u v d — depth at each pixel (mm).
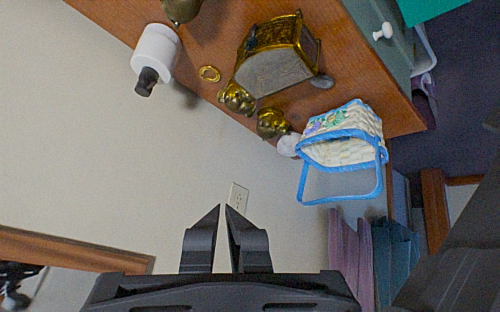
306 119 737
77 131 544
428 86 1319
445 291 101
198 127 745
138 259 555
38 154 497
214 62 610
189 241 181
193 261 172
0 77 485
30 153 490
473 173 2401
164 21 539
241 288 144
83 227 520
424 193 2402
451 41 1361
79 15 593
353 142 711
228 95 621
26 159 485
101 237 537
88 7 549
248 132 880
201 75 656
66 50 562
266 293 147
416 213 3269
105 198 554
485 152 2106
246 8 481
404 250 1212
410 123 678
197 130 741
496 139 1952
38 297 453
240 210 782
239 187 799
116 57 628
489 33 1299
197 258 175
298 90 640
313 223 1028
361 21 564
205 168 734
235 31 527
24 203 472
